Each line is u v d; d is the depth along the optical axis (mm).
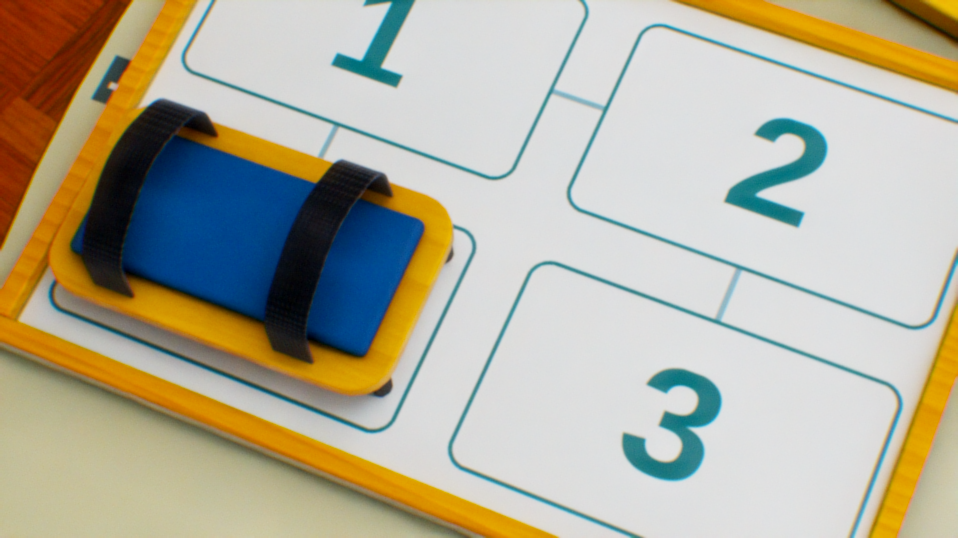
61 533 1140
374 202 1152
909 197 1171
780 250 1164
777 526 1095
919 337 1134
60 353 1161
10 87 2134
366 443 1134
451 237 1141
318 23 1254
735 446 1116
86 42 2150
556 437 1127
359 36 1248
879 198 1172
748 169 1187
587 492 1112
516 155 1204
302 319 1076
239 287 1123
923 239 1159
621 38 1232
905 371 1126
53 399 1175
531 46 1235
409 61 1237
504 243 1180
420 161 1207
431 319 1163
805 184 1180
